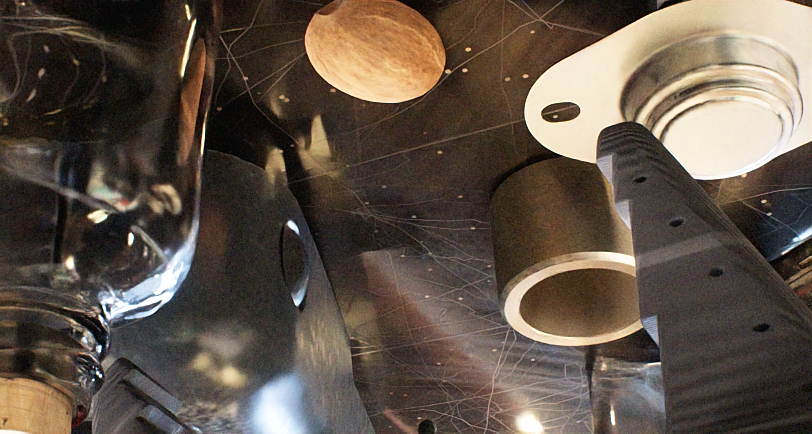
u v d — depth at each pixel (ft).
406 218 0.887
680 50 0.660
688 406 0.392
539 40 0.750
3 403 0.476
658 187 0.472
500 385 1.077
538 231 0.798
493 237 0.848
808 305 0.868
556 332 0.847
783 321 0.399
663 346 0.416
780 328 0.397
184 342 0.703
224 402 0.726
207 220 0.745
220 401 0.724
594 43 0.661
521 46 0.754
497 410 1.112
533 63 0.766
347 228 0.895
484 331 1.007
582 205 0.801
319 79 0.773
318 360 0.841
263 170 0.795
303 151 0.827
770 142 0.672
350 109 0.795
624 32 0.655
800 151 0.838
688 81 0.650
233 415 0.739
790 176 0.858
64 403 0.496
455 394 1.087
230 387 0.721
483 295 0.966
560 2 0.727
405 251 0.918
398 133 0.814
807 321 0.396
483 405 1.104
